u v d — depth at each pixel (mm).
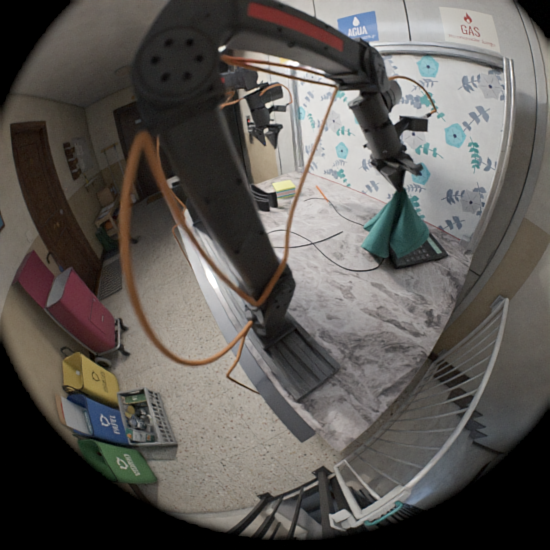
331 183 859
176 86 80
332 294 400
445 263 415
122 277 1642
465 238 439
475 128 312
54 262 782
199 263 512
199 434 572
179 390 806
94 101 1809
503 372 366
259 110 528
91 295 831
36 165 603
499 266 437
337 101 645
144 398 609
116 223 2337
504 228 397
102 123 2193
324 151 829
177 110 93
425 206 548
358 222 603
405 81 409
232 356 1057
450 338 706
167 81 75
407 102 443
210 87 107
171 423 587
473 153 348
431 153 459
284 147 1287
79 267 1278
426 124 265
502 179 282
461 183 413
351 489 274
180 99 86
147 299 1422
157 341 90
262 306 235
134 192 3279
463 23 184
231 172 146
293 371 249
